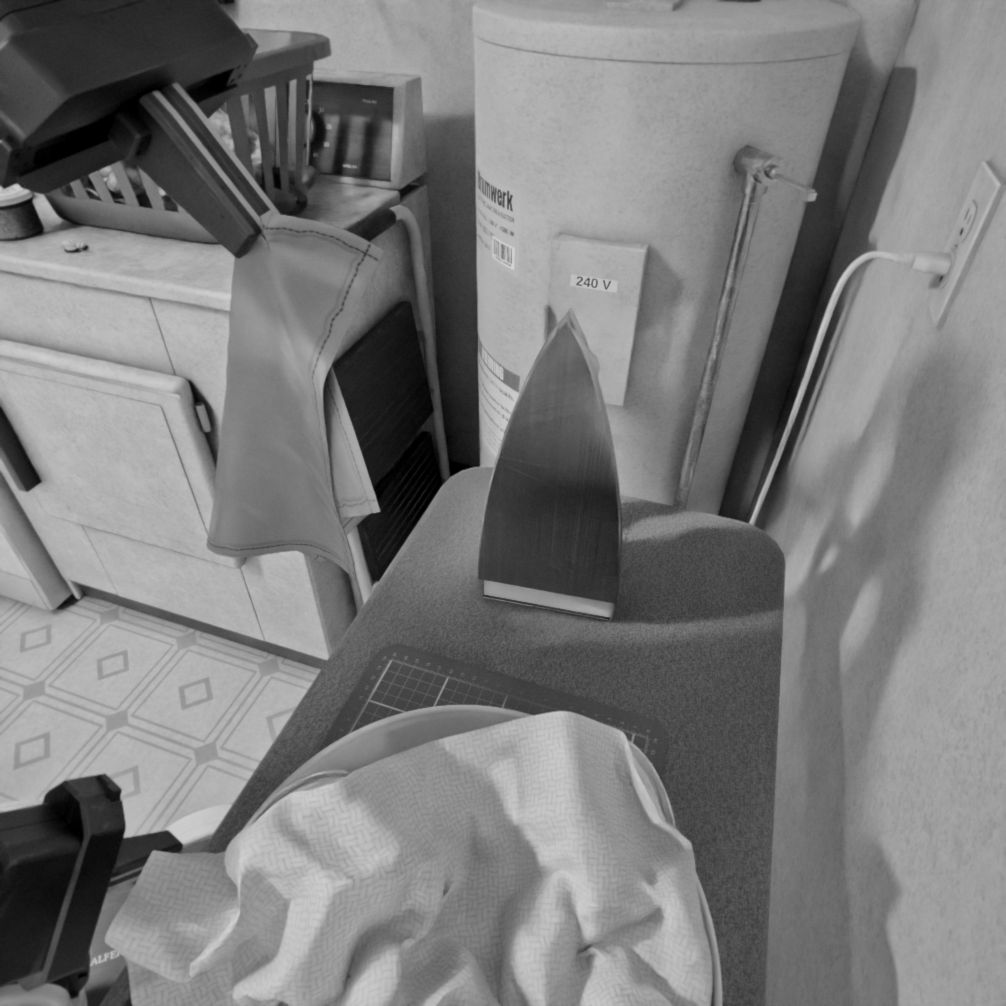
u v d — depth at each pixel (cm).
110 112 25.7
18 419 124.9
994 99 58.3
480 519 70.1
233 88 31.8
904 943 39.2
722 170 84.7
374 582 145.8
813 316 142.3
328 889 26.0
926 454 54.6
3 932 37.3
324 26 141.2
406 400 143.1
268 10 142.8
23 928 38.2
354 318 125.2
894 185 91.4
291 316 30.0
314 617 139.8
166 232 108.8
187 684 155.8
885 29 112.9
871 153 116.7
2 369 117.3
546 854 32.1
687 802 47.9
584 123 83.3
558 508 51.5
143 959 26.4
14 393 120.0
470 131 144.4
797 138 86.6
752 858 45.1
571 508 51.2
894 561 56.2
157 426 112.5
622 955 30.9
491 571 57.6
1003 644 36.0
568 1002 29.1
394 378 137.4
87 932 41.3
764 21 76.9
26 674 157.4
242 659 161.1
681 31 75.0
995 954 30.5
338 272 30.2
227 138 112.1
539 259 97.1
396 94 124.8
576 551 53.9
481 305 115.7
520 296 103.0
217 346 102.4
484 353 119.4
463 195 153.2
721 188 86.1
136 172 104.4
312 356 30.1
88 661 160.3
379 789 29.4
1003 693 34.9
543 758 33.5
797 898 61.0
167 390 106.7
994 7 64.6
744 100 80.0
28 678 156.6
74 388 113.6
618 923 30.7
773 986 62.0
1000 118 55.7
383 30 138.0
